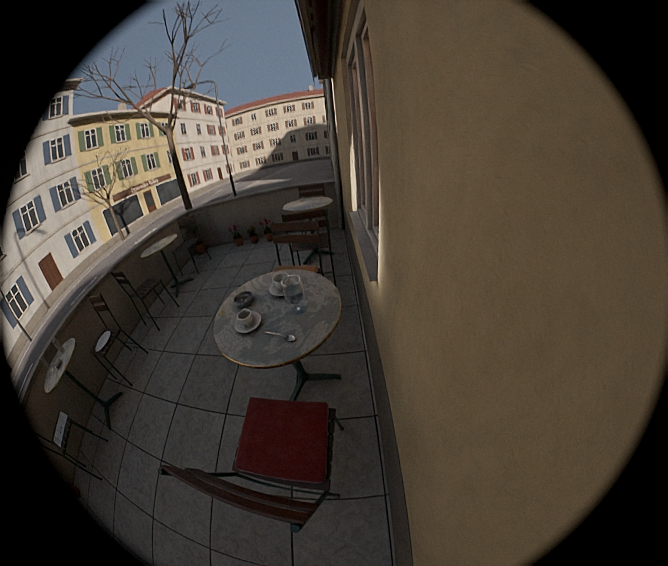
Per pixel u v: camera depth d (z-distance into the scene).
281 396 1.214
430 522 0.211
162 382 1.222
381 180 0.582
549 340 0.096
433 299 0.329
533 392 0.104
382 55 0.280
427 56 0.149
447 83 0.146
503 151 0.117
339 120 1.819
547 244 0.096
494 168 0.136
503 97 0.085
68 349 0.549
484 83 0.095
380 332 0.893
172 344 1.579
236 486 0.328
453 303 0.261
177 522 0.349
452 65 0.119
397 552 0.332
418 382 0.412
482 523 0.086
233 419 1.058
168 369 1.339
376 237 1.117
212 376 1.326
